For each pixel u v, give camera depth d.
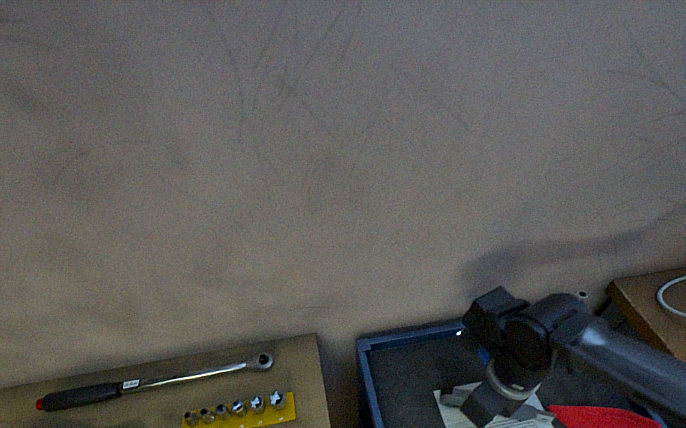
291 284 0.585
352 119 0.399
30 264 0.469
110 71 0.328
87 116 0.352
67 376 0.668
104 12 0.297
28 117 0.344
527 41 0.370
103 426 0.608
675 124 0.480
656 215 0.614
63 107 0.343
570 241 0.626
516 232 0.585
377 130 0.414
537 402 0.646
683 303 0.700
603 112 0.447
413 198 0.497
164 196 0.430
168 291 0.549
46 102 0.337
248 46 0.332
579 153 0.488
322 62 0.352
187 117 0.368
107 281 0.513
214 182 0.427
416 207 0.509
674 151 0.514
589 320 0.377
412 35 0.348
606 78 0.415
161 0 0.297
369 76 0.369
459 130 0.432
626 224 0.618
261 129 0.390
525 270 0.668
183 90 0.349
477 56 0.372
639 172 0.533
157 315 0.585
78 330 0.580
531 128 0.447
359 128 0.408
